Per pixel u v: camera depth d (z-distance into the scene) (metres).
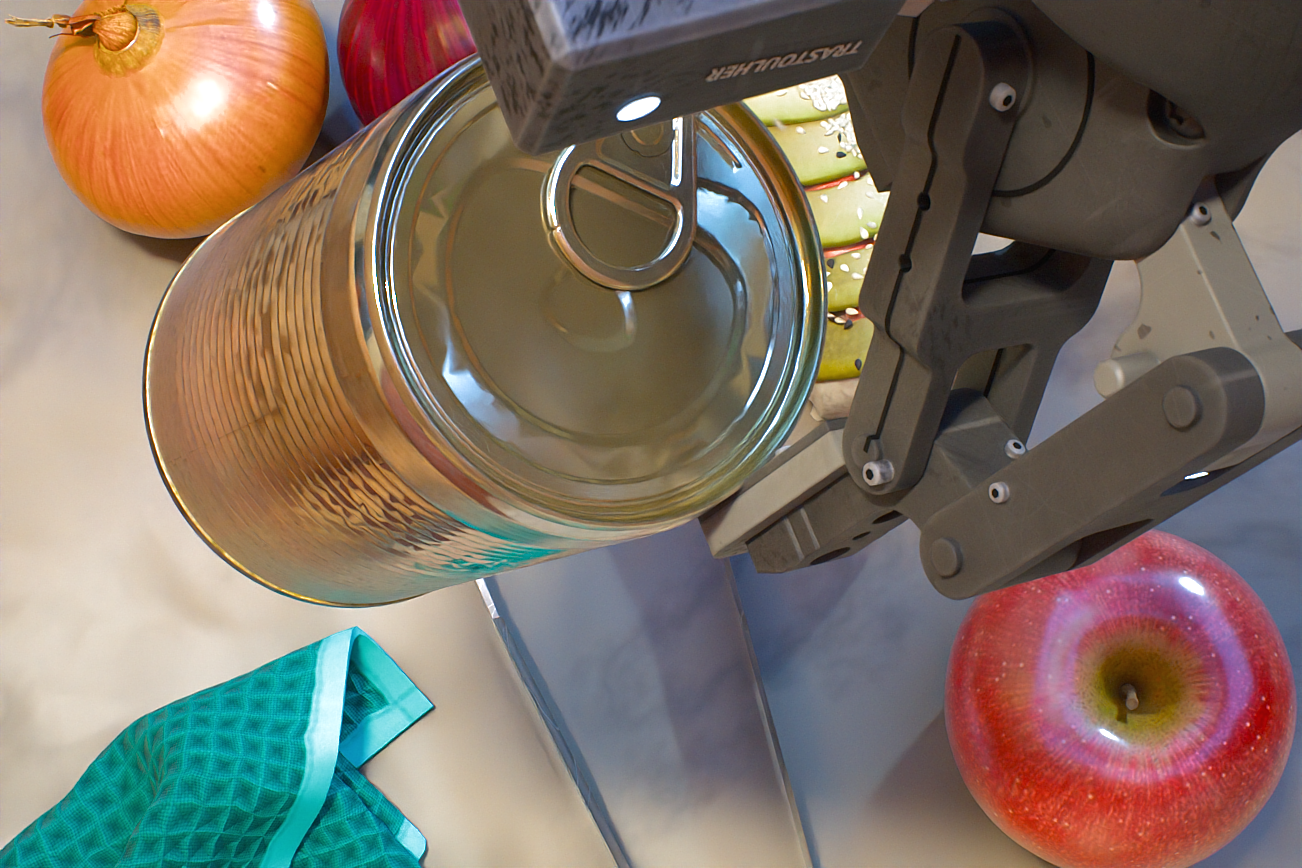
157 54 0.685
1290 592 0.715
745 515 0.395
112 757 0.688
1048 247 0.345
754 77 0.288
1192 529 0.719
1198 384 0.322
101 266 0.735
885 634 0.712
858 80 0.362
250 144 0.685
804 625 0.712
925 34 0.350
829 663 0.710
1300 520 0.719
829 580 0.715
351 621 0.712
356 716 0.703
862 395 0.369
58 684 0.708
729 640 0.711
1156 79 0.308
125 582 0.714
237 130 0.683
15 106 0.746
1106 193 0.330
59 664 0.709
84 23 0.686
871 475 0.366
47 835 0.679
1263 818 0.701
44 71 0.748
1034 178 0.339
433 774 0.702
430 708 0.704
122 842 0.680
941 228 0.345
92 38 0.697
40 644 0.710
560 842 0.698
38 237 0.737
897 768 0.703
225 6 0.689
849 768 0.703
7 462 0.722
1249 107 0.313
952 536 0.360
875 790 0.702
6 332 0.730
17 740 0.704
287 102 0.688
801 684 0.708
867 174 0.699
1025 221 0.342
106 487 0.720
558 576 0.715
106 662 0.709
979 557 0.356
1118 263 0.736
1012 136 0.341
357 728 0.702
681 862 0.697
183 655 0.710
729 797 0.701
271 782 0.667
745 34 0.276
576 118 0.280
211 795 0.661
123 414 0.725
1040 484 0.345
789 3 0.274
